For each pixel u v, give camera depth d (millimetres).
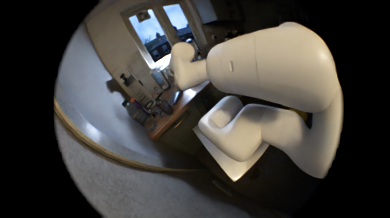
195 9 678
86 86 113
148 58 786
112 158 115
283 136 87
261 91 61
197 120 796
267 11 546
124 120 331
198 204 183
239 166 337
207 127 208
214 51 92
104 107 211
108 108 240
